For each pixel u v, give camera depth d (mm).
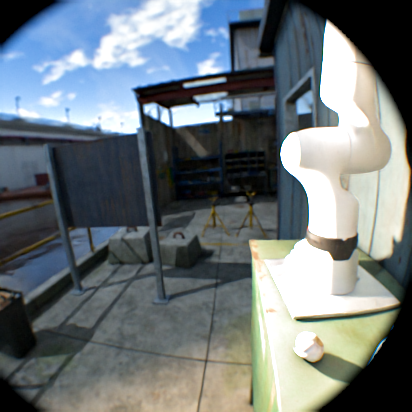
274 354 352
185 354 1477
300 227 1426
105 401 1147
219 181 6943
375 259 603
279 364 331
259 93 5402
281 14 1277
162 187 6113
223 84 4357
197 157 6909
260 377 555
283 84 1606
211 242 3485
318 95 977
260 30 1629
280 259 669
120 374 1342
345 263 456
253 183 7242
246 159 6796
